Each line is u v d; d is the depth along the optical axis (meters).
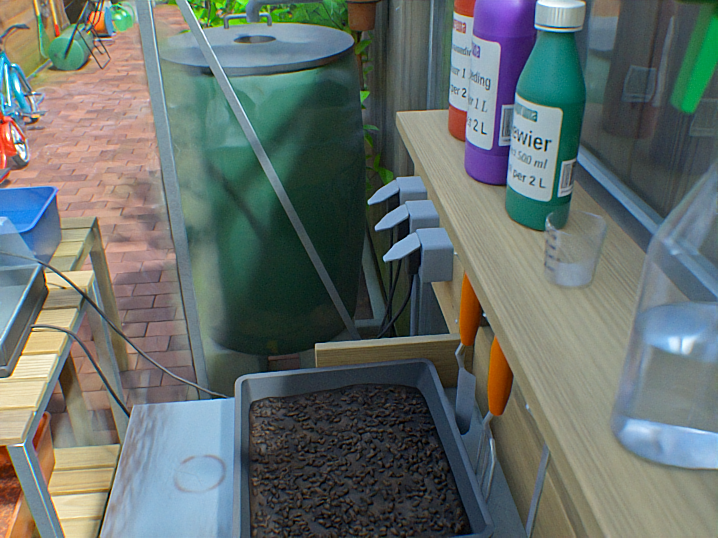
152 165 4.322
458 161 0.761
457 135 0.816
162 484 0.973
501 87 0.648
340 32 1.856
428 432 1.013
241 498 0.866
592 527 0.350
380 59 2.637
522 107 0.580
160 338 2.722
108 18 7.609
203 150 1.661
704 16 0.276
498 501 0.940
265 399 1.073
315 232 1.787
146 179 4.128
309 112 1.644
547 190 0.590
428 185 0.730
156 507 0.938
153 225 3.590
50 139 4.784
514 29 0.621
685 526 0.337
